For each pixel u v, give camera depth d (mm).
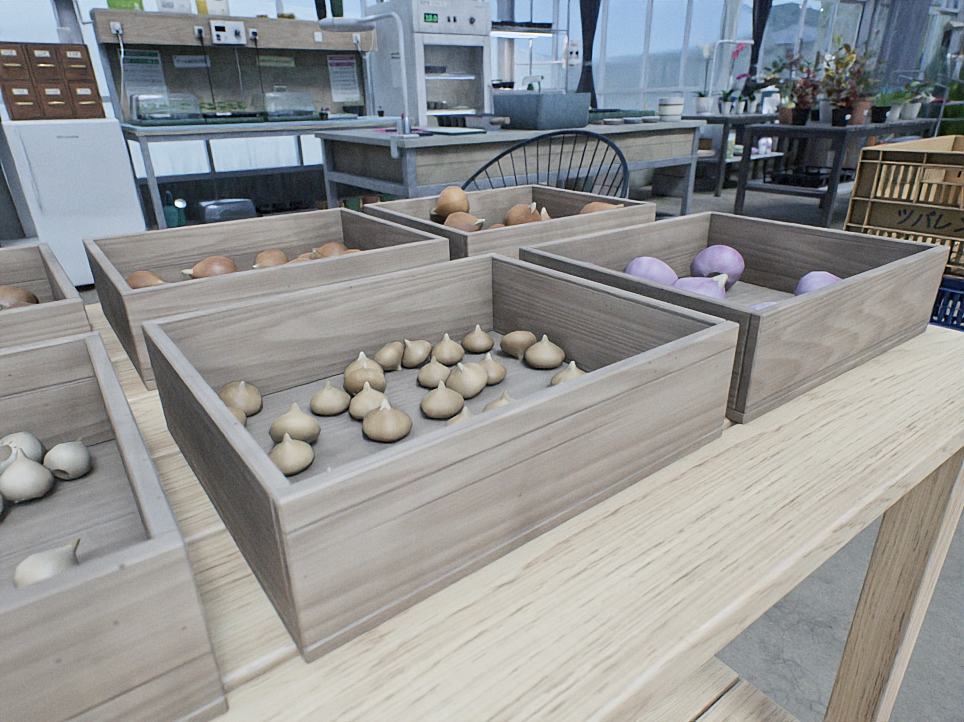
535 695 221
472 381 411
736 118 5611
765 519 309
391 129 2497
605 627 249
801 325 398
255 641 245
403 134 2103
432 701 220
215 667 208
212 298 462
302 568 218
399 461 230
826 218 3967
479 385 413
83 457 332
